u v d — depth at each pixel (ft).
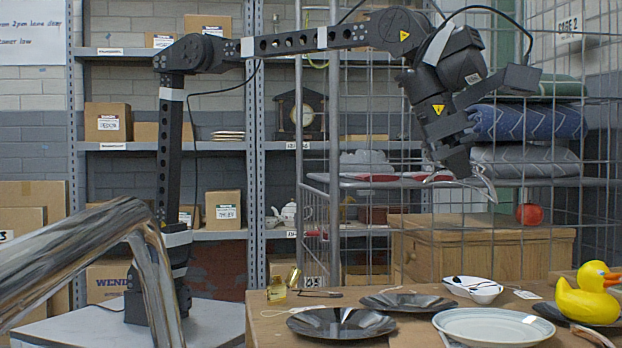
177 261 3.901
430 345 2.472
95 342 3.560
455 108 2.773
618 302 2.969
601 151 5.776
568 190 6.364
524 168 5.208
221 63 3.487
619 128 5.488
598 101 5.805
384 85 11.440
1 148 10.655
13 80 10.600
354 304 3.166
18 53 10.538
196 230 10.158
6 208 9.632
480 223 5.629
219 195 10.083
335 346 2.499
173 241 3.807
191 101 11.013
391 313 2.948
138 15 10.794
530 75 2.635
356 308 2.929
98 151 10.870
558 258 5.288
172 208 3.855
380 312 2.853
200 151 11.095
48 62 10.614
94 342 3.560
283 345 2.514
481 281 3.504
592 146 5.923
